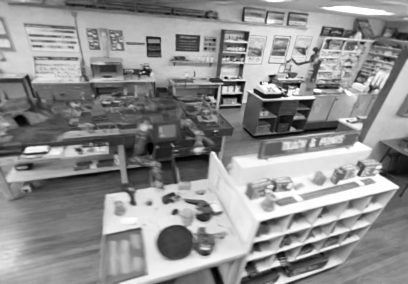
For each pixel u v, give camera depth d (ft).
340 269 7.494
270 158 5.226
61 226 8.110
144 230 5.104
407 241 8.737
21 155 7.479
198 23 17.097
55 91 14.921
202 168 11.922
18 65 14.891
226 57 18.559
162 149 7.879
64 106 11.043
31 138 8.193
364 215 6.450
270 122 15.787
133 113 10.951
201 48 18.158
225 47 18.675
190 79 17.653
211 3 16.660
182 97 13.693
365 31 20.909
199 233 4.687
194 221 5.441
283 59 21.125
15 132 8.479
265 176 5.198
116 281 4.006
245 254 4.840
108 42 15.854
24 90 15.747
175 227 5.024
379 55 23.619
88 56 15.911
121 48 16.282
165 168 11.666
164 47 17.218
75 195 9.497
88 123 8.798
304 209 4.641
